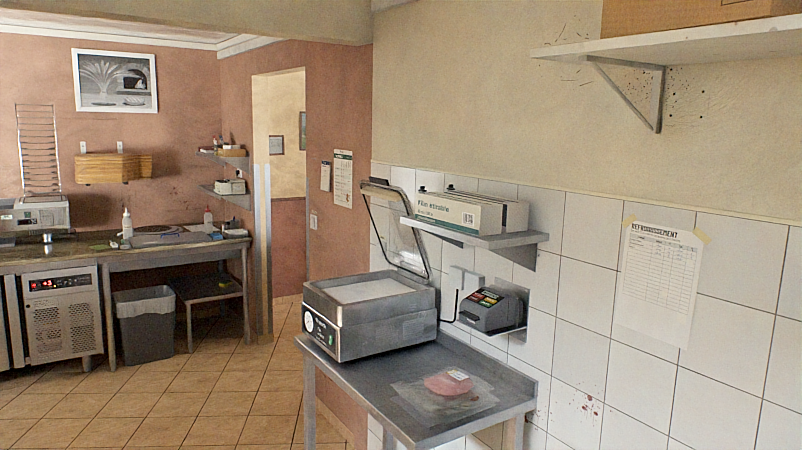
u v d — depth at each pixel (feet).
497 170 6.161
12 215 12.021
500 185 6.125
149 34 13.416
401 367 6.554
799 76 3.635
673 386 4.565
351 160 9.052
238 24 7.080
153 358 13.076
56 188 13.507
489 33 6.092
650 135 4.571
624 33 3.491
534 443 5.997
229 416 10.795
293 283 17.525
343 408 10.132
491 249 5.367
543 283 5.700
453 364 6.670
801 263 3.705
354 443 9.857
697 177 4.267
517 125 5.846
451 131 6.799
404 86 7.593
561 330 5.545
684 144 4.333
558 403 5.657
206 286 14.475
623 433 5.017
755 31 2.815
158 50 14.268
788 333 3.805
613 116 4.853
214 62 15.092
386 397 5.832
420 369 6.513
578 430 5.461
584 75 5.077
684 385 4.482
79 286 11.826
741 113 3.959
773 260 3.850
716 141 4.123
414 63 7.348
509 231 5.558
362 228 8.950
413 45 7.334
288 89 16.391
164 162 14.799
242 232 13.767
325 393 10.785
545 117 5.511
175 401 11.309
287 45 10.997
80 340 12.008
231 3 6.989
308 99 10.344
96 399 11.298
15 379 12.048
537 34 5.511
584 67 5.069
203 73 14.980
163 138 14.686
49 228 12.451
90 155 13.080
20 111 12.557
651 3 3.304
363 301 6.573
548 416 5.789
